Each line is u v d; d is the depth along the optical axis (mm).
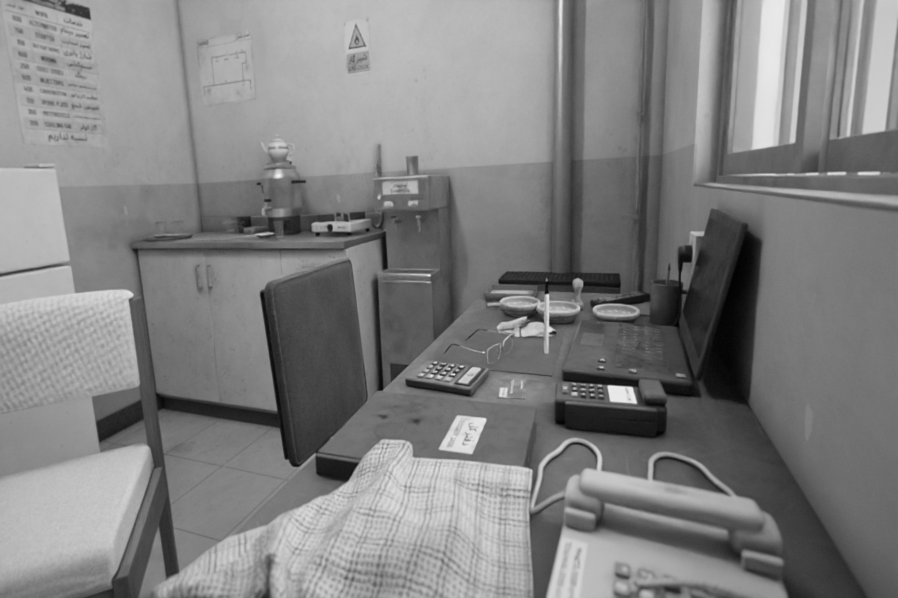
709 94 1346
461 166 2551
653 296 1234
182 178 3106
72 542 1037
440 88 2522
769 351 718
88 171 2543
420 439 692
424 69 2535
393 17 2549
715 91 1340
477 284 2628
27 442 1821
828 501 522
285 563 493
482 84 2441
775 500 573
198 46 3028
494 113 2444
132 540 1163
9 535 1070
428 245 2479
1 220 1723
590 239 2378
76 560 1018
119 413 2734
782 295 671
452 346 1159
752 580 415
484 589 463
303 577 456
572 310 1286
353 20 2631
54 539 1048
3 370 1263
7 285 1746
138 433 2707
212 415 2855
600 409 737
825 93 792
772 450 674
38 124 2313
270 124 2934
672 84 1904
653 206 2252
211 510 2016
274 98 2894
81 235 2517
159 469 1460
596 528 485
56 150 2393
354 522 504
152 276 2786
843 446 493
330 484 646
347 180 2808
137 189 2810
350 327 1567
